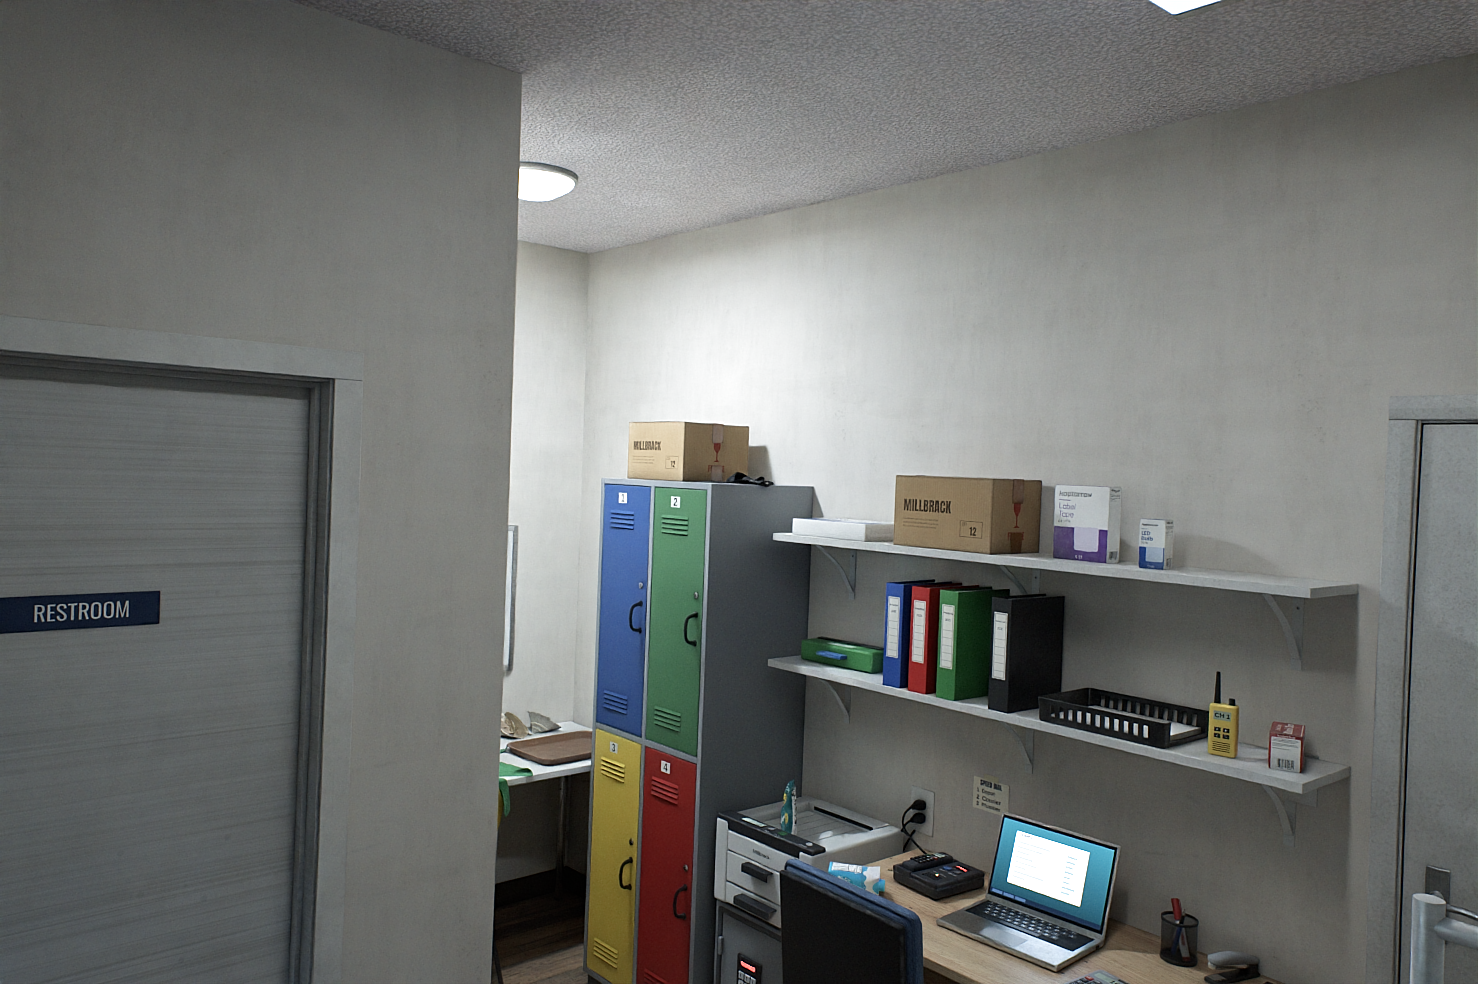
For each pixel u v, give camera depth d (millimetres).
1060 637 2938
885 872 3099
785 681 3630
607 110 2812
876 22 2207
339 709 2339
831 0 2113
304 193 2261
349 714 2354
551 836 4721
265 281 2217
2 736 2030
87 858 2127
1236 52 2308
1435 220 2332
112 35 2030
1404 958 2360
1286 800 2532
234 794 2295
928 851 3286
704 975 3449
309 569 2346
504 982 3918
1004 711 2814
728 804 3486
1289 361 2542
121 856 2165
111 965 2164
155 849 2203
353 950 2397
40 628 2057
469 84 2490
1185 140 2736
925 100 2649
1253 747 2564
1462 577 2286
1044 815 3004
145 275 2077
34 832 2069
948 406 3266
